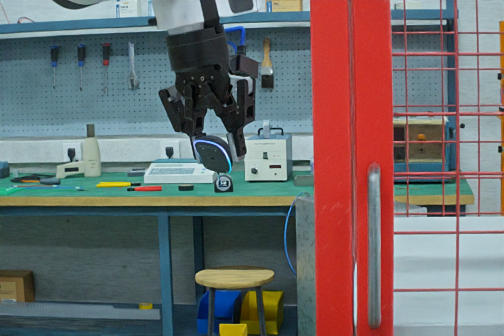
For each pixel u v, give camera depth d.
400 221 1.314
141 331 4.092
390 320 0.787
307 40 4.324
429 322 0.832
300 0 4.121
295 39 4.331
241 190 3.838
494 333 0.820
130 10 4.240
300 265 3.434
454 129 4.271
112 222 4.578
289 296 4.504
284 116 4.381
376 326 0.759
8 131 4.573
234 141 1.225
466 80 4.270
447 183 3.875
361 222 0.781
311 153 4.351
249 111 1.218
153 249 4.567
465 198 3.582
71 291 4.652
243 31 1.294
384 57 0.762
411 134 3.894
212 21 1.182
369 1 0.758
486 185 4.315
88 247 4.611
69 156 4.446
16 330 4.116
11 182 4.243
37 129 4.551
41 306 4.425
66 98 4.512
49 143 4.515
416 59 4.268
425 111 4.291
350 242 0.782
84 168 4.356
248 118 1.211
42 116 4.539
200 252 4.454
